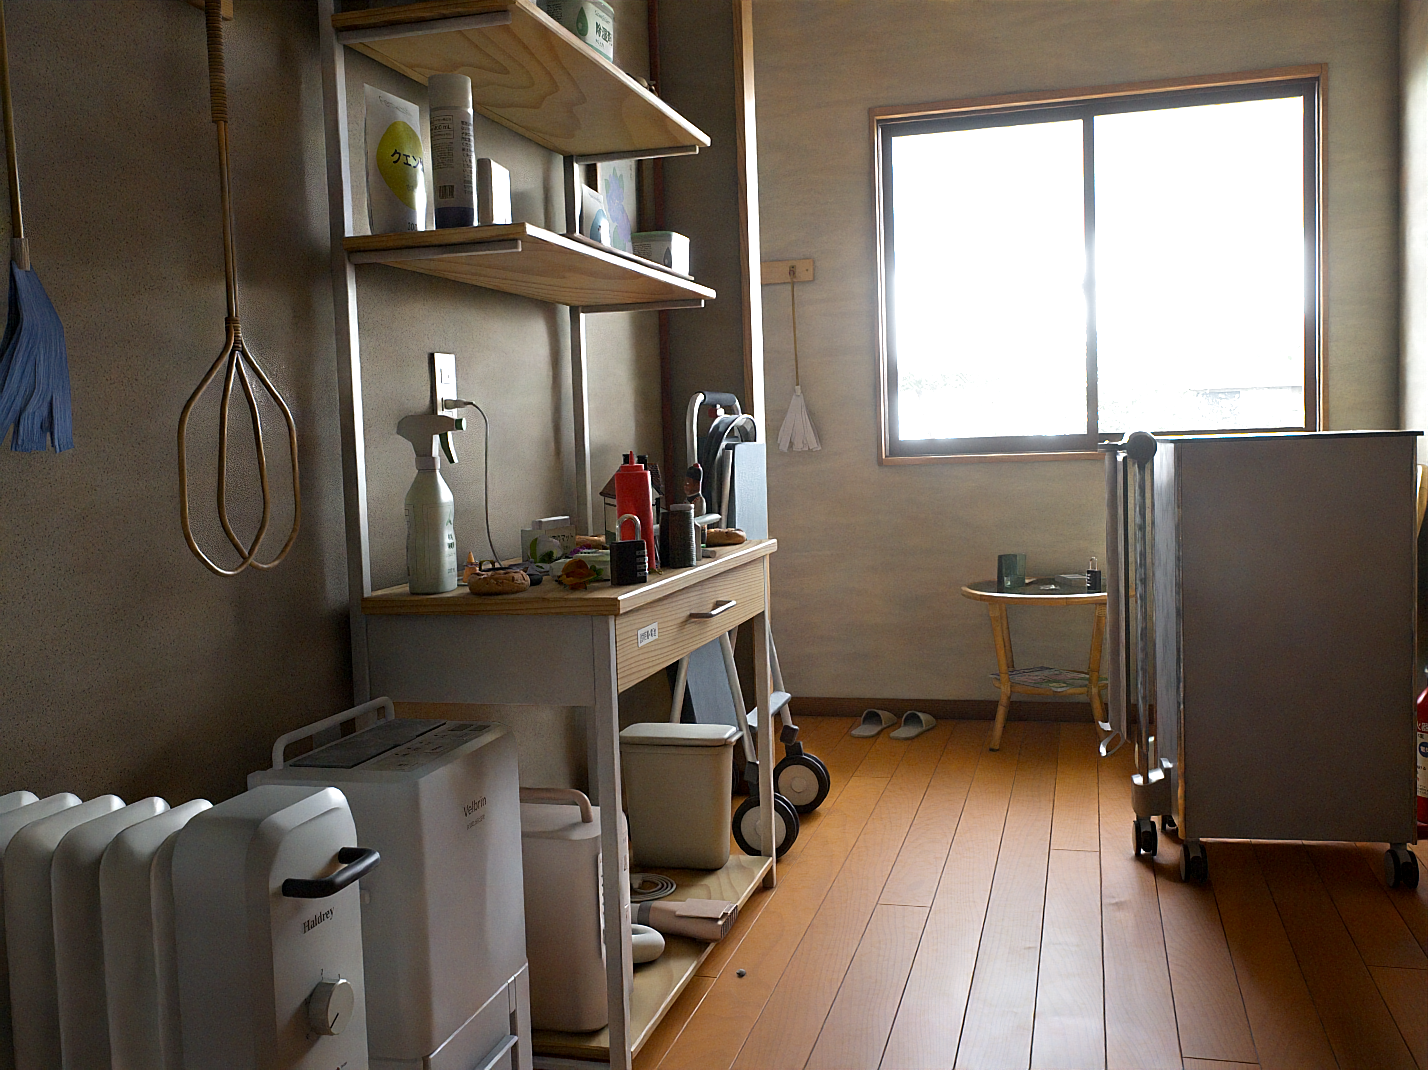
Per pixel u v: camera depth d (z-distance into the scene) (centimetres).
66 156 141.8
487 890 167.0
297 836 104.5
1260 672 260.1
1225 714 261.9
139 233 152.5
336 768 155.0
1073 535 407.9
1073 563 408.5
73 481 142.0
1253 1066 189.3
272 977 101.2
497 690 185.6
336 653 190.9
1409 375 367.1
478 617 185.5
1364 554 254.9
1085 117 402.7
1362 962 224.0
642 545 194.8
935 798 332.0
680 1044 202.1
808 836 304.2
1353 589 255.8
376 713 192.8
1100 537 405.8
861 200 417.8
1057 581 396.7
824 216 421.3
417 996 151.3
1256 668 260.2
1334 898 254.1
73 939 106.1
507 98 224.4
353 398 188.0
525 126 244.6
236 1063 101.3
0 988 110.2
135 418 151.4
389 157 184.1
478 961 164.3
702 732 263.0
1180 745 263.8
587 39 207.4
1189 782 264.1
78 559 142.5
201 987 101.7
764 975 226.8
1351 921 242.3
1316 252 389.3
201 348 162.8
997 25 403.2
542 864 190.5
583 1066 186.2
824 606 430.3
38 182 137.9
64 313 141.1
